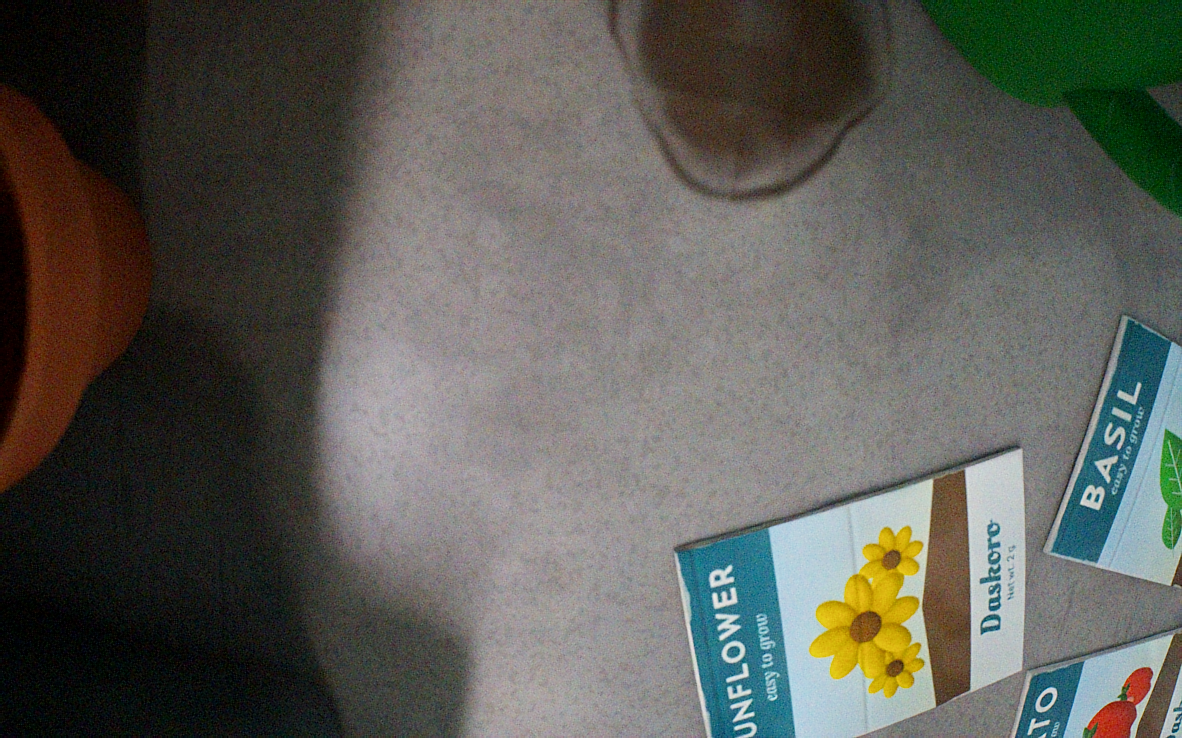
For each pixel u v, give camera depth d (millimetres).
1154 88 208
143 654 186
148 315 187
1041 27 157
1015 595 225
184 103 180
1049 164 207
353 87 185
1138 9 126
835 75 196
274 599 202
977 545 220
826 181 201
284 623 204
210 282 188
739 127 196
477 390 200
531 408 202
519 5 186
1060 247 212
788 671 219
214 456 195
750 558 212
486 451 202
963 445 217
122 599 198
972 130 203
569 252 197
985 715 236
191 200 184
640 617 214
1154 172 153
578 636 213
